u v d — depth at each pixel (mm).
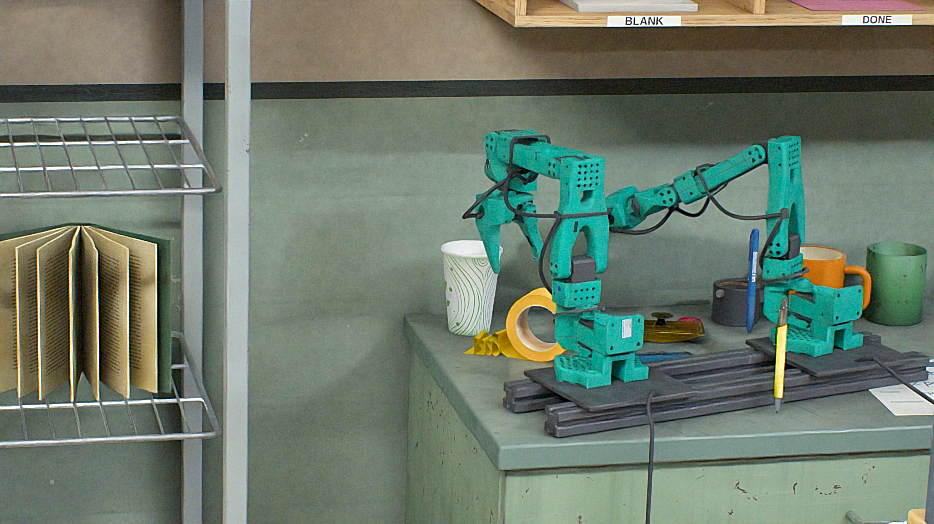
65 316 2762
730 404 2755
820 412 2769
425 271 3107
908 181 3233
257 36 2975
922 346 3044
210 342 3065
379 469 3165
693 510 2707
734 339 3048
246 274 2571
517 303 2920
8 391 3020
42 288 2687
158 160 2987
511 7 2748
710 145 3153
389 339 3120
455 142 3071
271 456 3125
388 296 3105
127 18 2932
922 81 3200
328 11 2988
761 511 2727
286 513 3151
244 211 2552
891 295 3121
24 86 2925
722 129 3151
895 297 3121
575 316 2781
